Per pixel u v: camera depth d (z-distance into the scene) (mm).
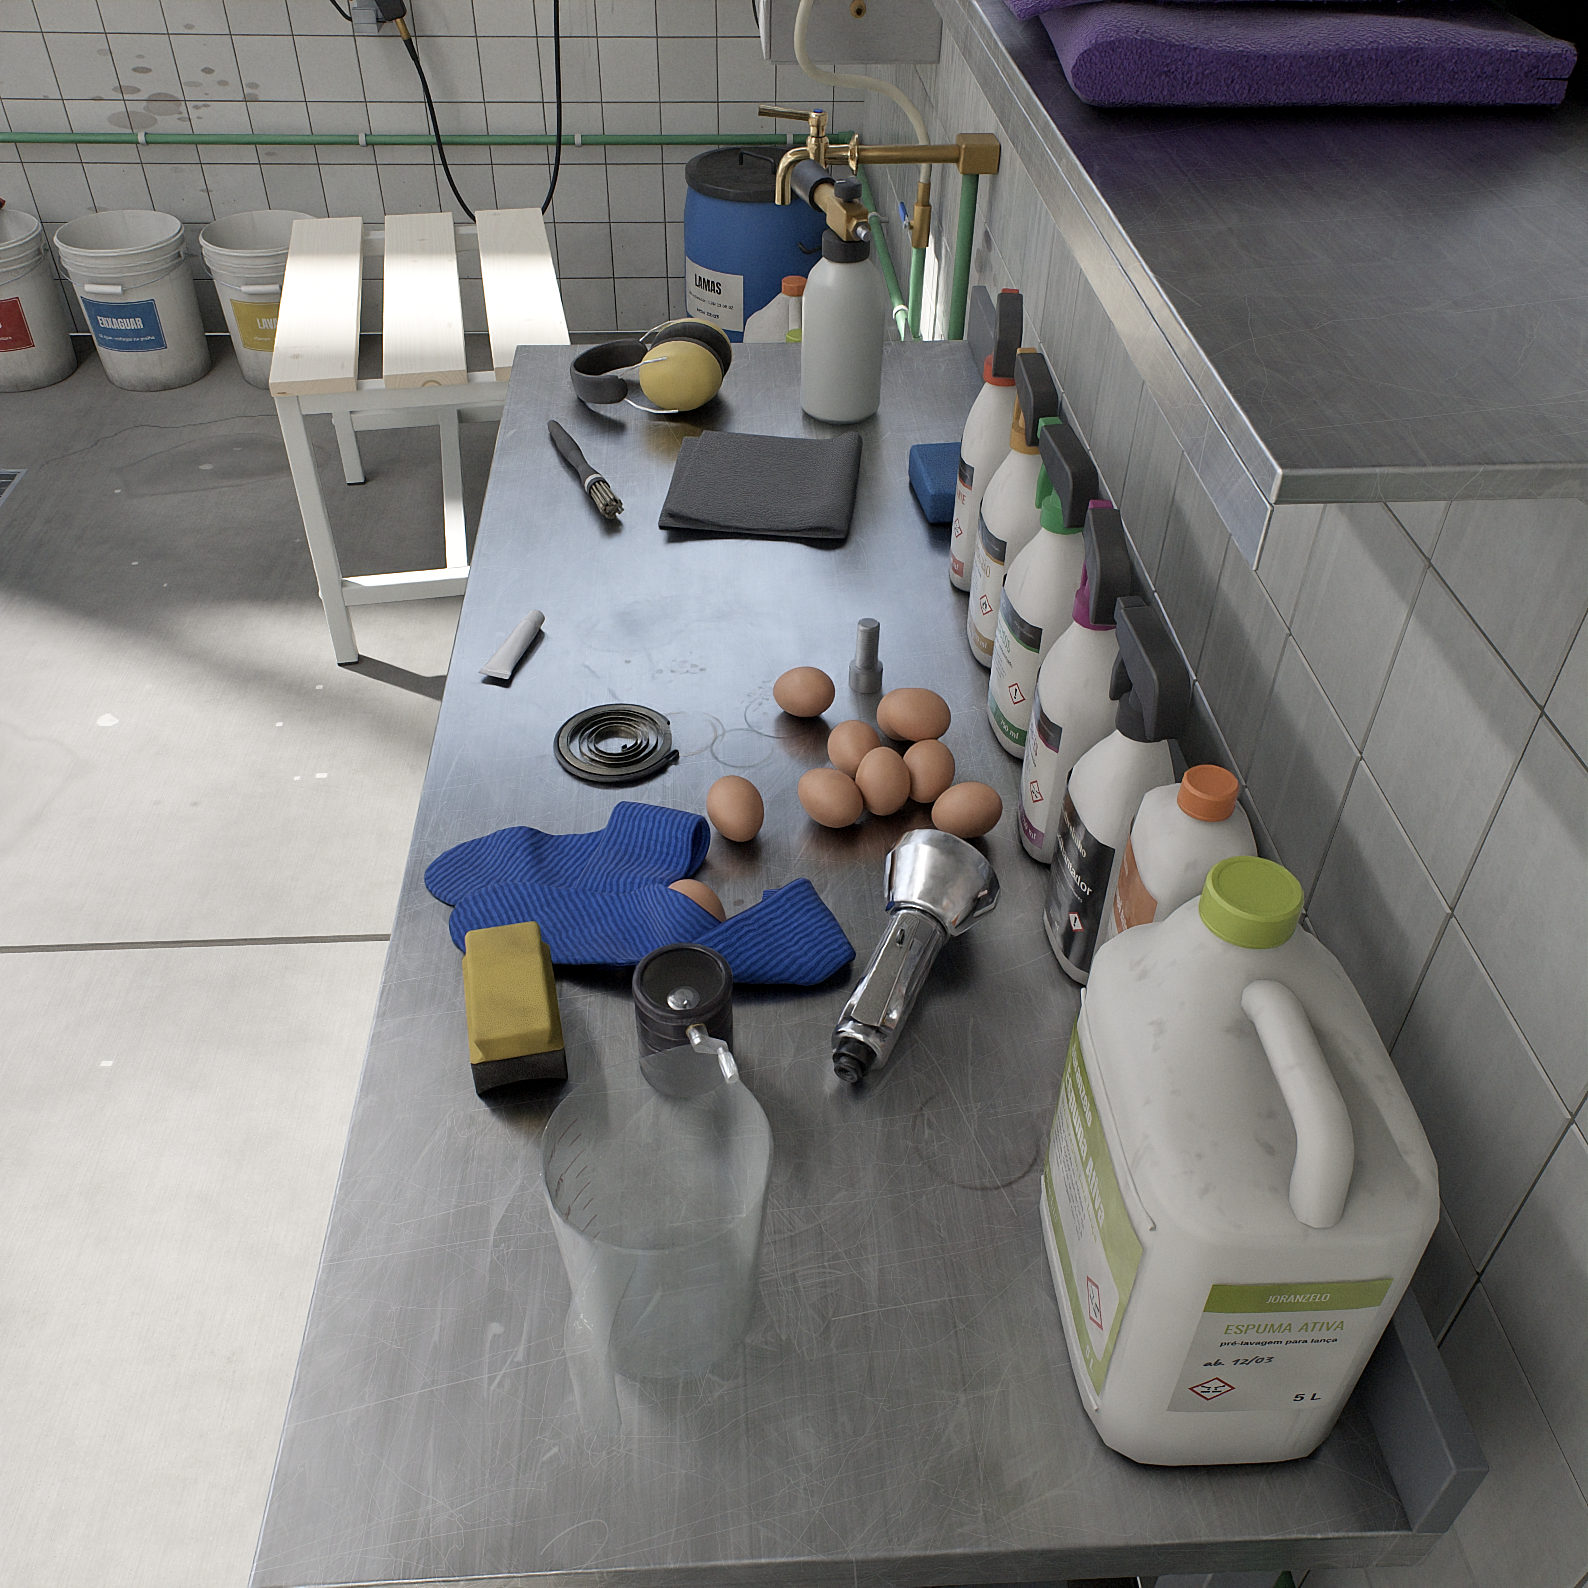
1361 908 980
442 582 2779
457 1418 776
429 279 2822
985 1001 1004
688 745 1221
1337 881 1016
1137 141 655
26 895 2357
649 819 1106
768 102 3756
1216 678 1247
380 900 2354
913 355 1833
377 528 3265
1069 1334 796
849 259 1573
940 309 2641
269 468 3475
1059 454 1063
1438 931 877
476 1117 925
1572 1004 743
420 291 2775
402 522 3287
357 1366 798
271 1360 1752
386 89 3691
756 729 1239
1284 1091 627
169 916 2323
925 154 2095
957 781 1187
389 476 3452
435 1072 953
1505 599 795
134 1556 1583
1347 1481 756
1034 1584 1366
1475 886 833
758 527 1485
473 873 1091
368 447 3564
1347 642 990
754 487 1541
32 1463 1659
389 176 3826
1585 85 709
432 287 2791
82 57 3615
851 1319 821
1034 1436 771
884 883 1032
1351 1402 788
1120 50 664
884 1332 815
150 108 3695
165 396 3765
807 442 1618
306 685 2805
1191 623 1308
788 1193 884
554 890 1068
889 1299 831
